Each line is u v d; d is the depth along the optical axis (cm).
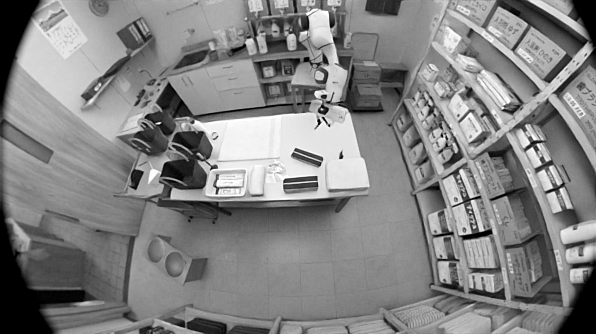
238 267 135.4
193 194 90.0
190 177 95.6
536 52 34.7
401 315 93.1
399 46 198.0
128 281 116.7
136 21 117.8
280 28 178.3
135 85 153.7
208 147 97.8
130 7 111.3
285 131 110.0
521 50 42.0
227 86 187.8
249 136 108.6
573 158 33.9
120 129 134.2
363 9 158.0
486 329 45.1
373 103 205.9
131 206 143.2
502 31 48.8
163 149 99.3
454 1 95.6
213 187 91.9
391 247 139.1
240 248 144.5
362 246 142.0
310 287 126.3
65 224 139.3
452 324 59.4
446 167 123.6
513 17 39.3
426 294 112.6
